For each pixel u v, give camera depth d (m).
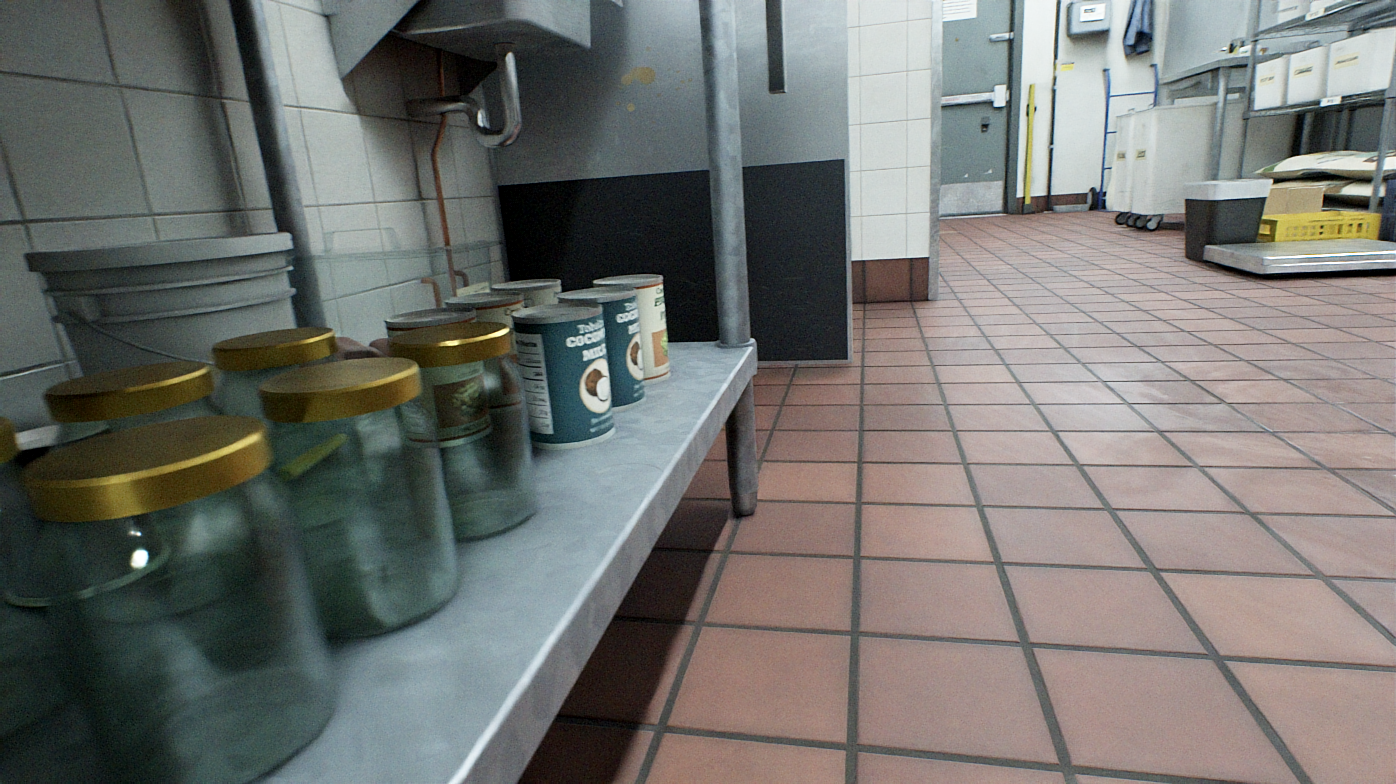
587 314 0.616
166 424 0.305
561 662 0.369
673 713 0.663
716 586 0.871
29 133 0.816
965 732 0.617
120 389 0.378
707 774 0.592
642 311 0.803
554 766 0.612
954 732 0.617
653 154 1.736
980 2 6.496
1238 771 0.560
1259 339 1.797
